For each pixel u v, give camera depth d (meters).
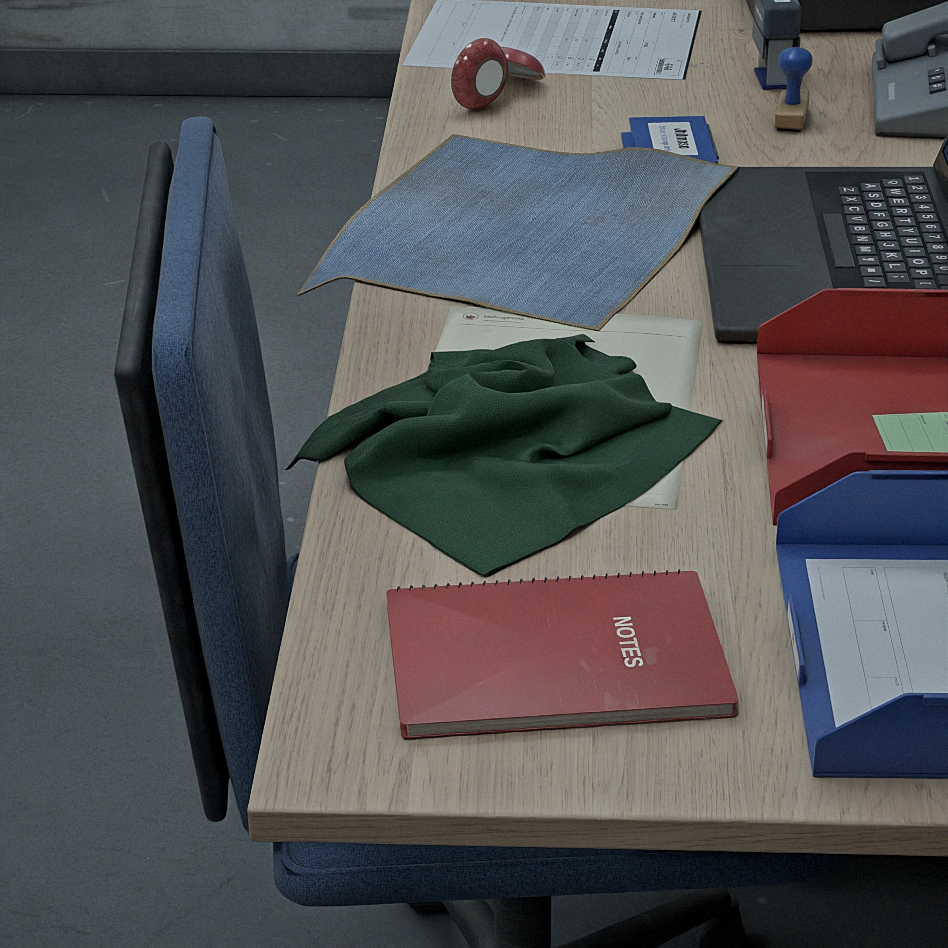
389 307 1.893
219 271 1.681
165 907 2.353
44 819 2.477
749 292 1.874
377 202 2.071
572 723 1.396
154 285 1.654
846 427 1.705
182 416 1.522
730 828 1.325
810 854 1.735
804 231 1.974
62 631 2.784
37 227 3.797
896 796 1.338
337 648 1.473
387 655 1.465
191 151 1.783
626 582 1.514
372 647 1.473
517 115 2.252
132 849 2.433
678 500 1.625
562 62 2.374
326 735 1.394
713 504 1.620
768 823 1.322
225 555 1.587
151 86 4.290
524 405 1.665
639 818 1.325
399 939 2.308
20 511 3.024
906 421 1.710
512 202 2.067
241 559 1.617
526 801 1.337
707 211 2.012
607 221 2.031
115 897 2.368
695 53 2.394
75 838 2.449
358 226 2.031
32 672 2.711
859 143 2.181
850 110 2.253
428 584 1.536
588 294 1.904
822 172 2.083
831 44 2.412
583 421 1.679
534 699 1.403
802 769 1.361
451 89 2.313
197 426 1.529
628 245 1.988
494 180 2.111
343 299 3.555
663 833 1.330
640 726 1.398
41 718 2.633
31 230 3.787
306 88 4.278
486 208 2.056
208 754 1.690
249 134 4.134
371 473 1.644
